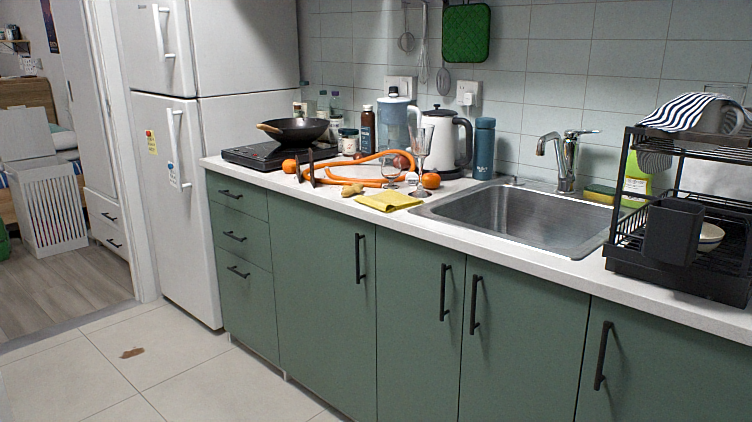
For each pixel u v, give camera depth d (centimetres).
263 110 232.6
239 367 220.6
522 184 170.6
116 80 238.7
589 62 154.2
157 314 262.4
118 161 249.0
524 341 123.3
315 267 174.9
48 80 513.8
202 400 201.0
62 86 489.1
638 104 147.7
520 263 116.9
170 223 244.6
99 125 292.3
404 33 195.2
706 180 136.5
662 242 94.0
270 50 228.5
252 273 205.4
